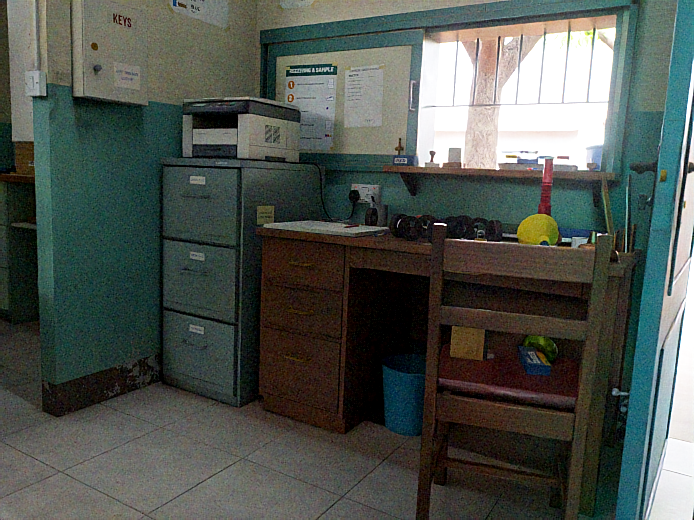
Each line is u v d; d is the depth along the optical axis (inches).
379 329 90.31
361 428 86.98
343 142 104.67
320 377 84.23
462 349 64.46
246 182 87.72
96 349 90.53
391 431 86.36
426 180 98.23
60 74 80.44
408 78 96.77
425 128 100.43
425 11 93.47
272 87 111.66
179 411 90.09
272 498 67.06
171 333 97.94
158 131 96.15
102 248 89.41
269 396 90.03
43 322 85.46
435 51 100.40
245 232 88.83
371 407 91.43
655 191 44.90
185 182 92.60
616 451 83.23
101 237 89.04
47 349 85.62
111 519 61.64
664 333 52.03
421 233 76.91
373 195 100.90
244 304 90.56
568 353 86.97
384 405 87.48
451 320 53.14
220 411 90.80
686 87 43.19
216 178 88.97
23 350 116.02
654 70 78.98
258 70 114.81
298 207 100.15
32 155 124.56
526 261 49.89
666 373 61.84
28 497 64.99
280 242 85.65
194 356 95.52
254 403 94.59
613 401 78.54
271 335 88.37
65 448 76.64
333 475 72.88
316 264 82.60
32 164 124.84
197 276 93.28
